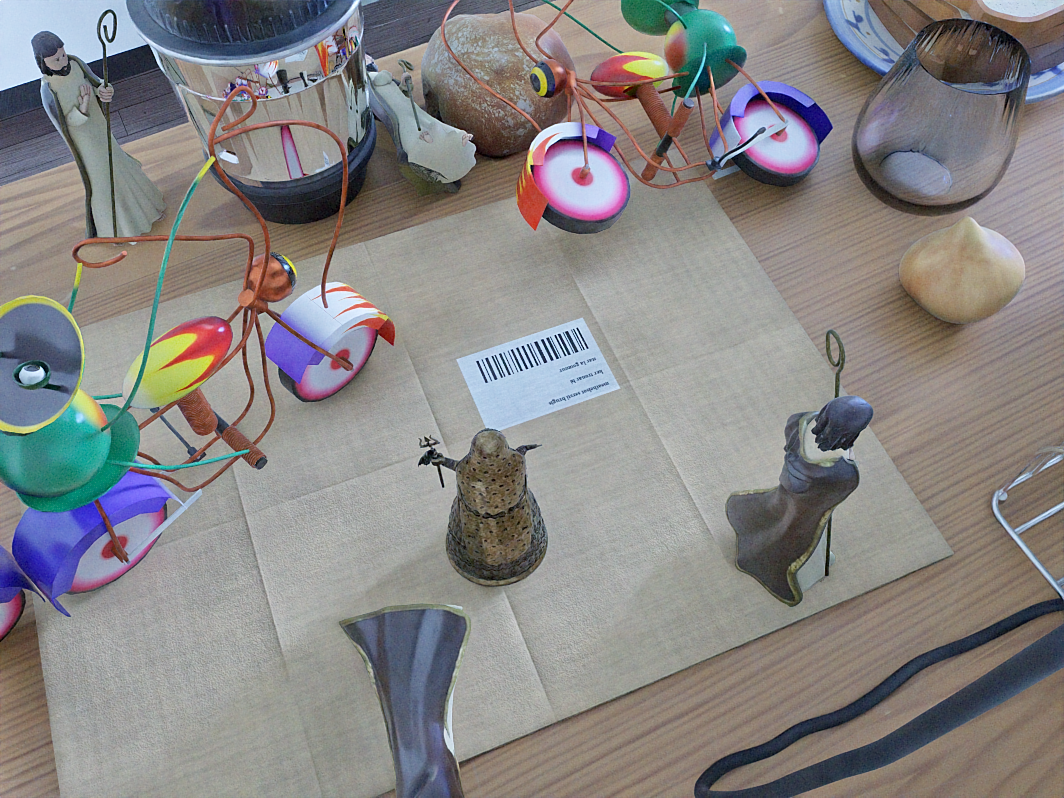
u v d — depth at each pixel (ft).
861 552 1.499
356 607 1.452
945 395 1.669
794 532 1.352
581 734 1.369
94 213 1.813
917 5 2.038
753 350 1.700
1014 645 1.435
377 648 1.305
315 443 1.601
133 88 6.452
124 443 1.275
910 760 1.349
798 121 1.906
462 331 1.722
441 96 1.911
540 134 1.686
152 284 1.798
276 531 1.518
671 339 1.713
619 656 1.413
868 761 0.748
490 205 1.881
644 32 2.028
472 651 1.417
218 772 1.327
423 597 1.461
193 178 1.942
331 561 1.491
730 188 1.926
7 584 1.320
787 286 1.795
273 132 1.615
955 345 1.724
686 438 1.606
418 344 1.707
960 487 1.575
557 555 1.497
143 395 1.257
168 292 1.788
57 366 1.112
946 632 1.446
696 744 1.361
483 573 1.446
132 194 1.805
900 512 1.535
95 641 1.424
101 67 6.358
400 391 1.655
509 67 1.849
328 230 1.868
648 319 1.736
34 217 1.887
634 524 1.524
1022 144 1.994
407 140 1.791
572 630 1.434
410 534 1.515
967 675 1.412
